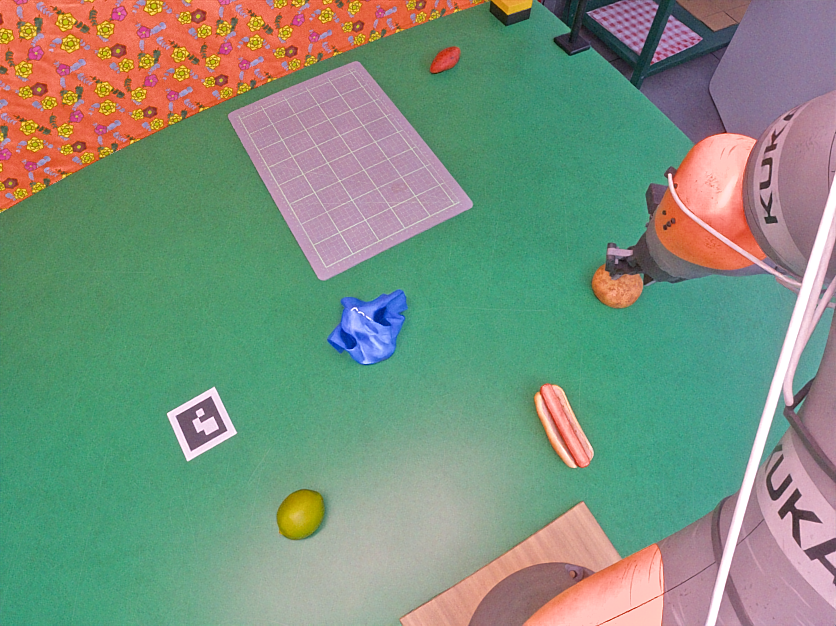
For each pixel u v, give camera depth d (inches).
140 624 26.15
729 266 19.79
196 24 35.53
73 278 35.23
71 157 38.16
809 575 7.87
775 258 14.25
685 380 32.41
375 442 30.77
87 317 33.96
